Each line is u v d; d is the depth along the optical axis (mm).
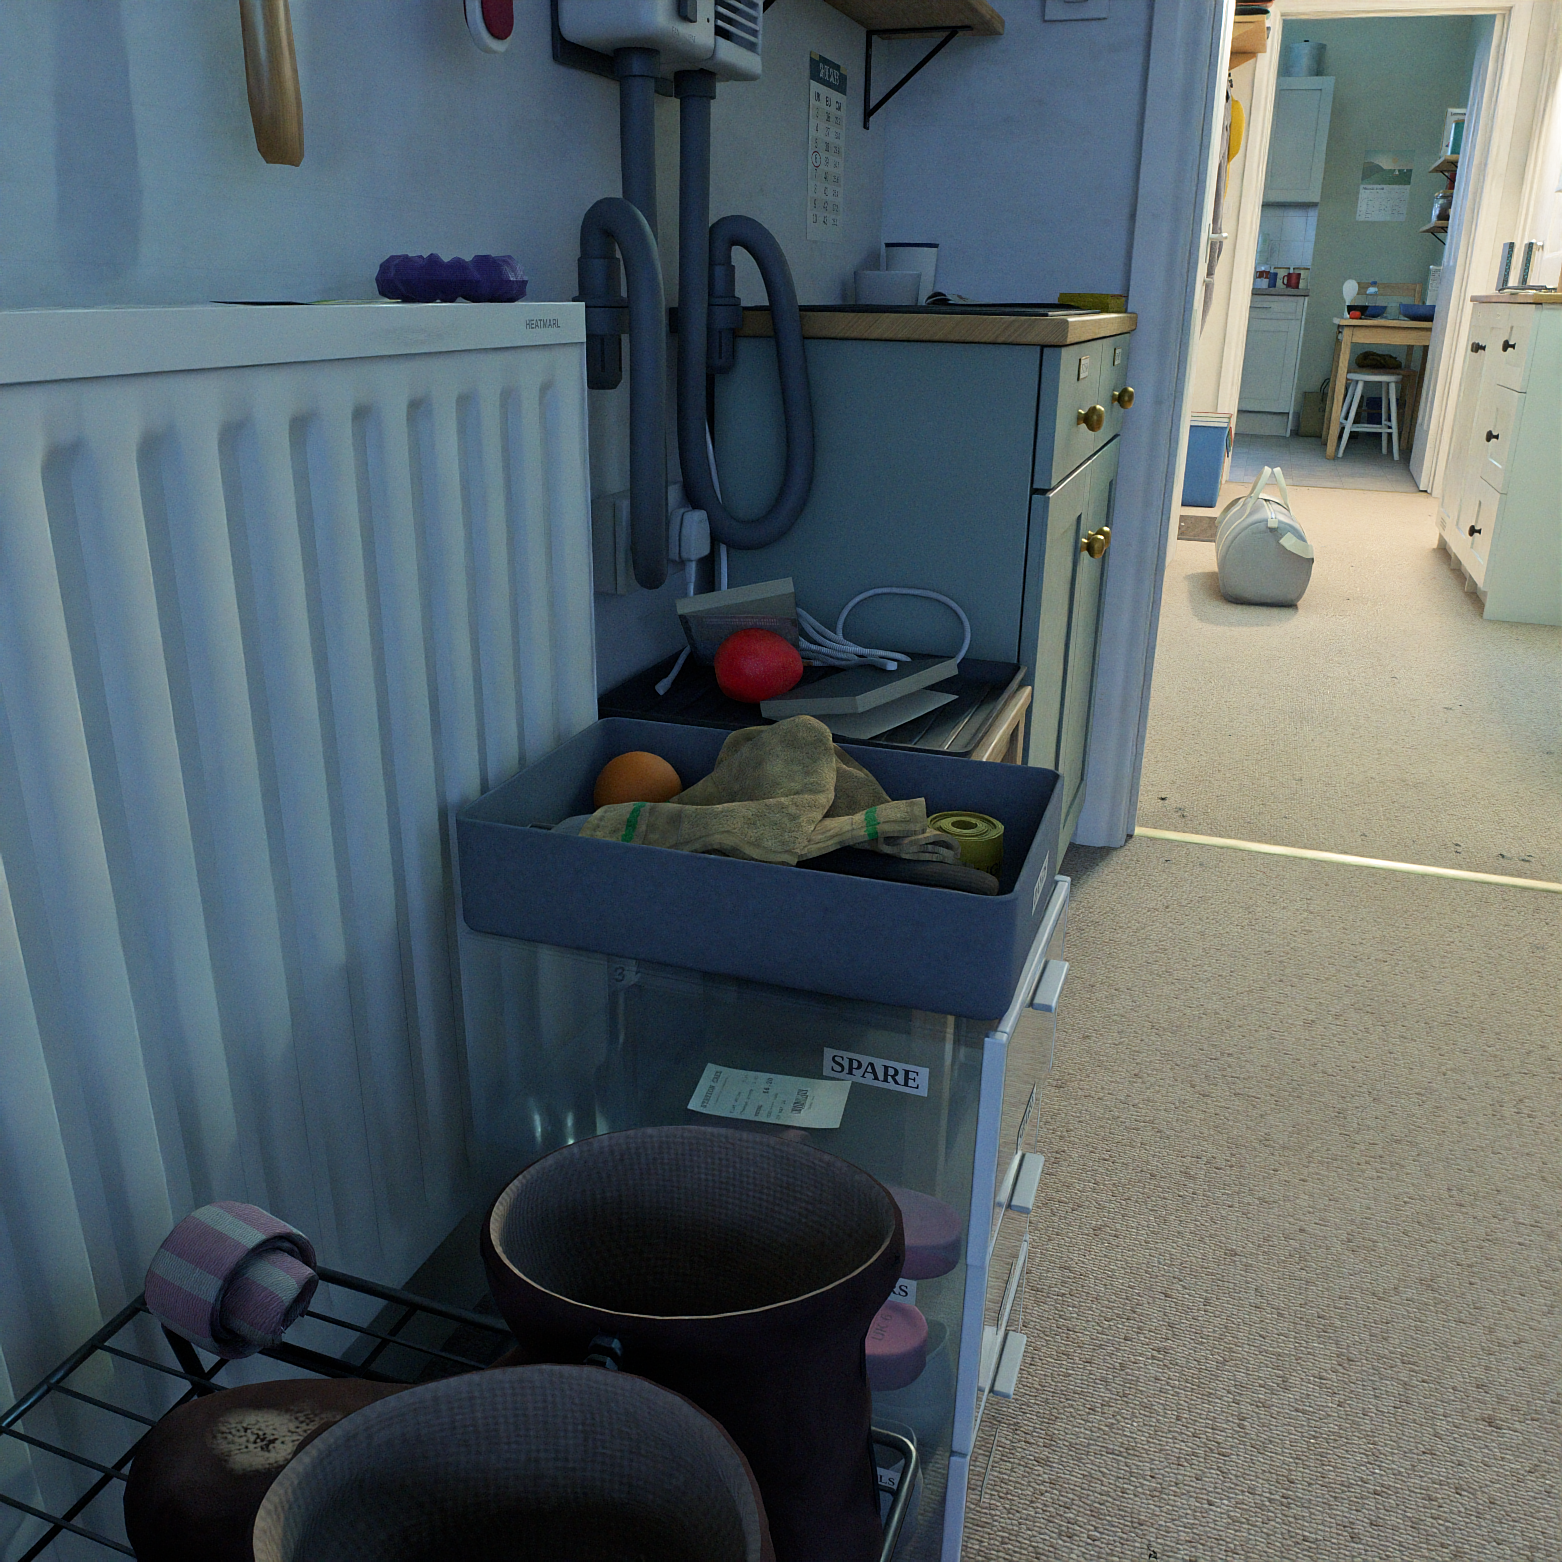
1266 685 2985
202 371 588
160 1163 627
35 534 516
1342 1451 995
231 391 606
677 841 768
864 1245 369
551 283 1068
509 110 977
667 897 749
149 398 561
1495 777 2429
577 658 967
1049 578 1349
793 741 863
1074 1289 1160
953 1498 819
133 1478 443
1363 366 7918
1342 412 7552
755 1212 394
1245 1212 1260
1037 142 1812
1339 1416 1027
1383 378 7227
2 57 586
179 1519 425
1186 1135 1377
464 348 774
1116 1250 1209
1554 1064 1509
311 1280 566
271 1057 696
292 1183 726
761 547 1336
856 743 1086
